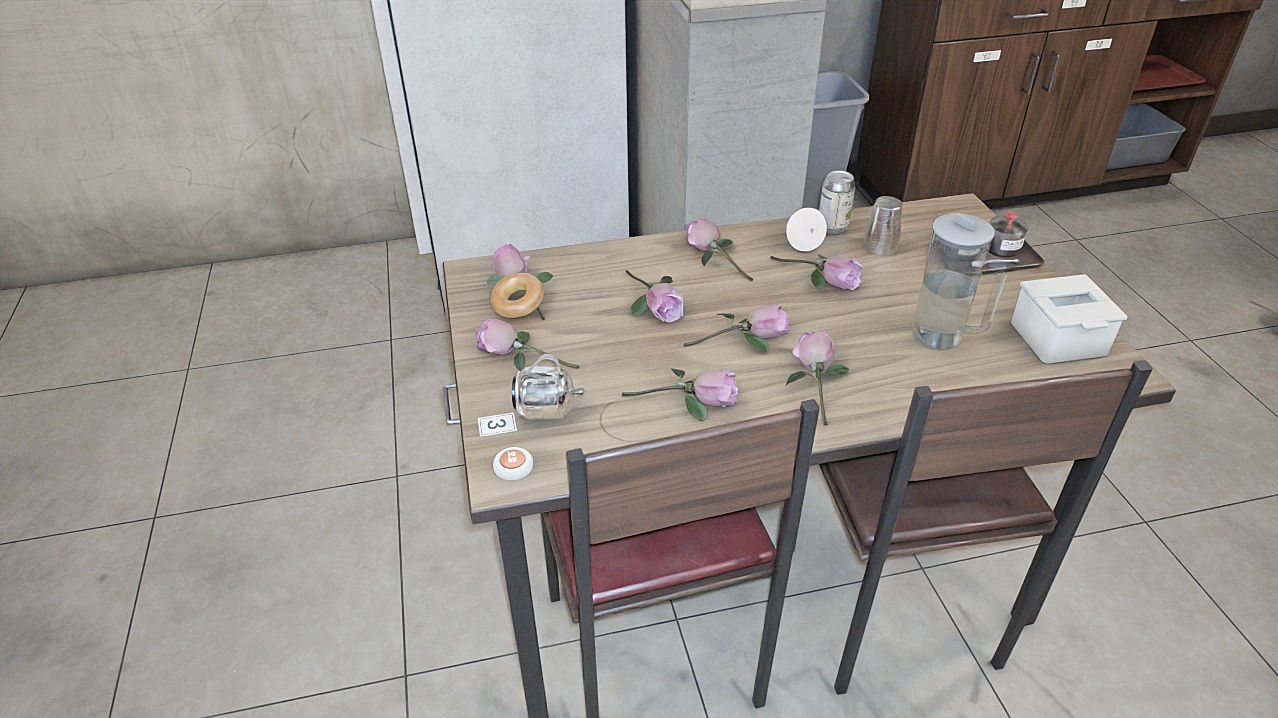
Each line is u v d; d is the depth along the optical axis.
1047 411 1.410
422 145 2.437
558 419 1.510
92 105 2.787
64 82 2.729
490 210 2.604
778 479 1.401
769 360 1.622
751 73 2.023
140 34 2.695
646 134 2.491
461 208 2.579
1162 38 3.475
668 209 2.373
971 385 1.565
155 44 2.721
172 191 3.009
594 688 1.647
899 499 1.491
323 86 2.910
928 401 1.344
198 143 2.931
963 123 3.080
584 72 2.414
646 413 1.519
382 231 3.274
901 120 3.138
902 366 1.606
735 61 1.996
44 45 2.655
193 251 3.156
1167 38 3.451
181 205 3.045
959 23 2.844
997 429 1.418
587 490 1.296
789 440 1.351
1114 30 2.989
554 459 1.439
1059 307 1.583
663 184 2.384
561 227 2.693
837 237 1.936
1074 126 3.194
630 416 1.513
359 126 3.017
